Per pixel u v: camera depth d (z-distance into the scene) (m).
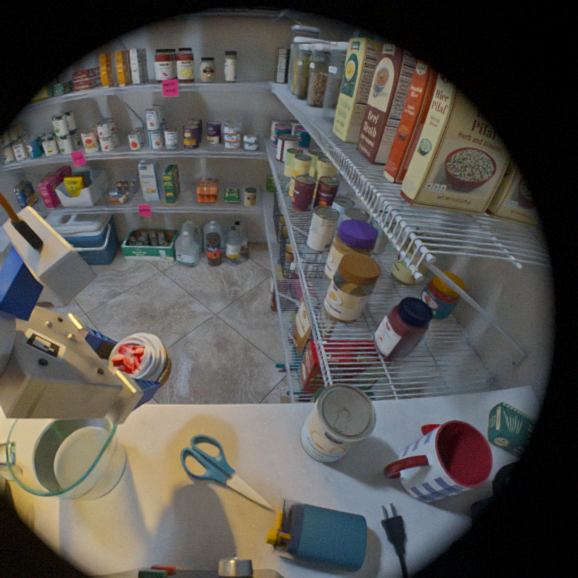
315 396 0.733
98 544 0.268
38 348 0.166
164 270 2.013
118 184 1.767
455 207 0.313
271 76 1.449
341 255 0.637
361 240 0.593
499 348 0.530
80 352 0.205
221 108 1.576
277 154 1.334
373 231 0.616
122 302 1.771
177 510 0.304
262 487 0.327
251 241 2.317
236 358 1.522
